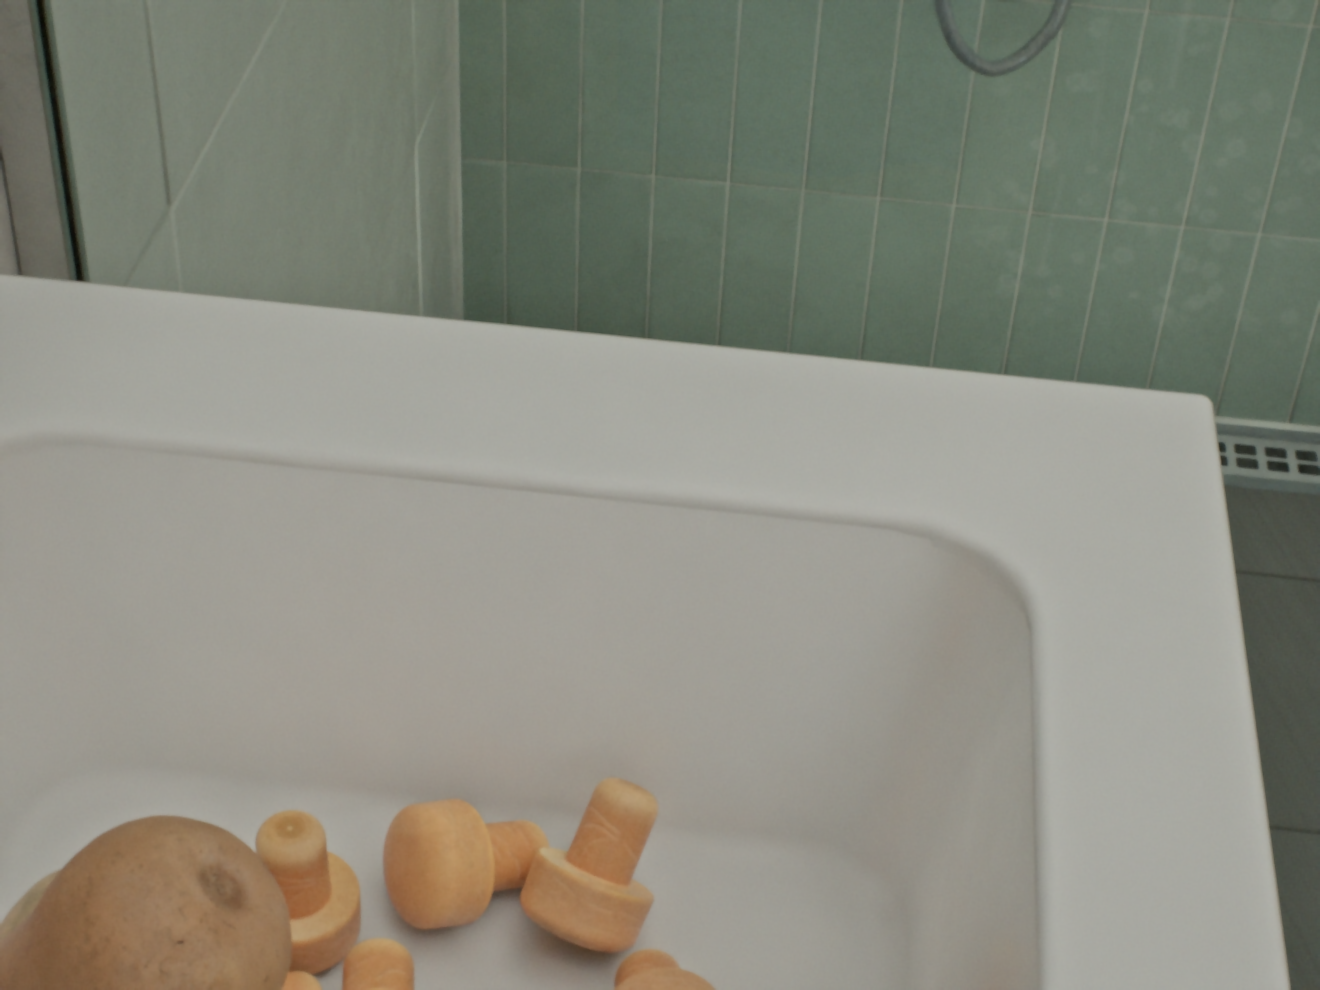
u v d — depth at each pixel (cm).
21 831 64.9
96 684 65.6
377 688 64.9
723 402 64.1
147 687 65.7
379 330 66.1
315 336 65.7
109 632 64.9
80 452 62.1
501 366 64.9
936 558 60.7
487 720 65.0
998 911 53.6
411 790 66.5
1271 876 50.9
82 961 48.9
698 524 61.2
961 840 59.5
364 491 61.8
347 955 59.6
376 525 62.2
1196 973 48.5
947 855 60.7
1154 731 54.3
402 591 63.2
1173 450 63.2
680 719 64.3
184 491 62.4
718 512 61.0
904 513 60.5
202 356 64.7
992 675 59.9
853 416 63.8
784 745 64.3
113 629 64.8
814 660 62.9
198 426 62.1
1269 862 51.3
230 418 62.4
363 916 63.5
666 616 62.7
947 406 64.4
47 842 65.1
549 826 66.1
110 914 49.0
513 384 64.3
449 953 62.6
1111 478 62.1
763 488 61.0
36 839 65.0
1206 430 64.0
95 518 63.1
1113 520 60.6
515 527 61.8
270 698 65.4
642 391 64.3
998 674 59.5
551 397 63.9
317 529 62.5
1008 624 59.2
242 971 49.9
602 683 64.0
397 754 65.9
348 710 65.3
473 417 63.0
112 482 62.5
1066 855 51.0
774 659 63.0
